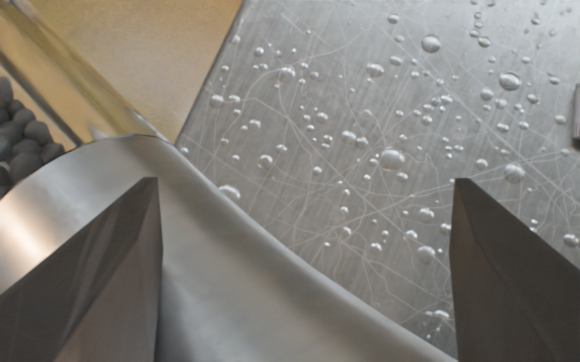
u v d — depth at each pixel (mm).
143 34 1342
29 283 101
